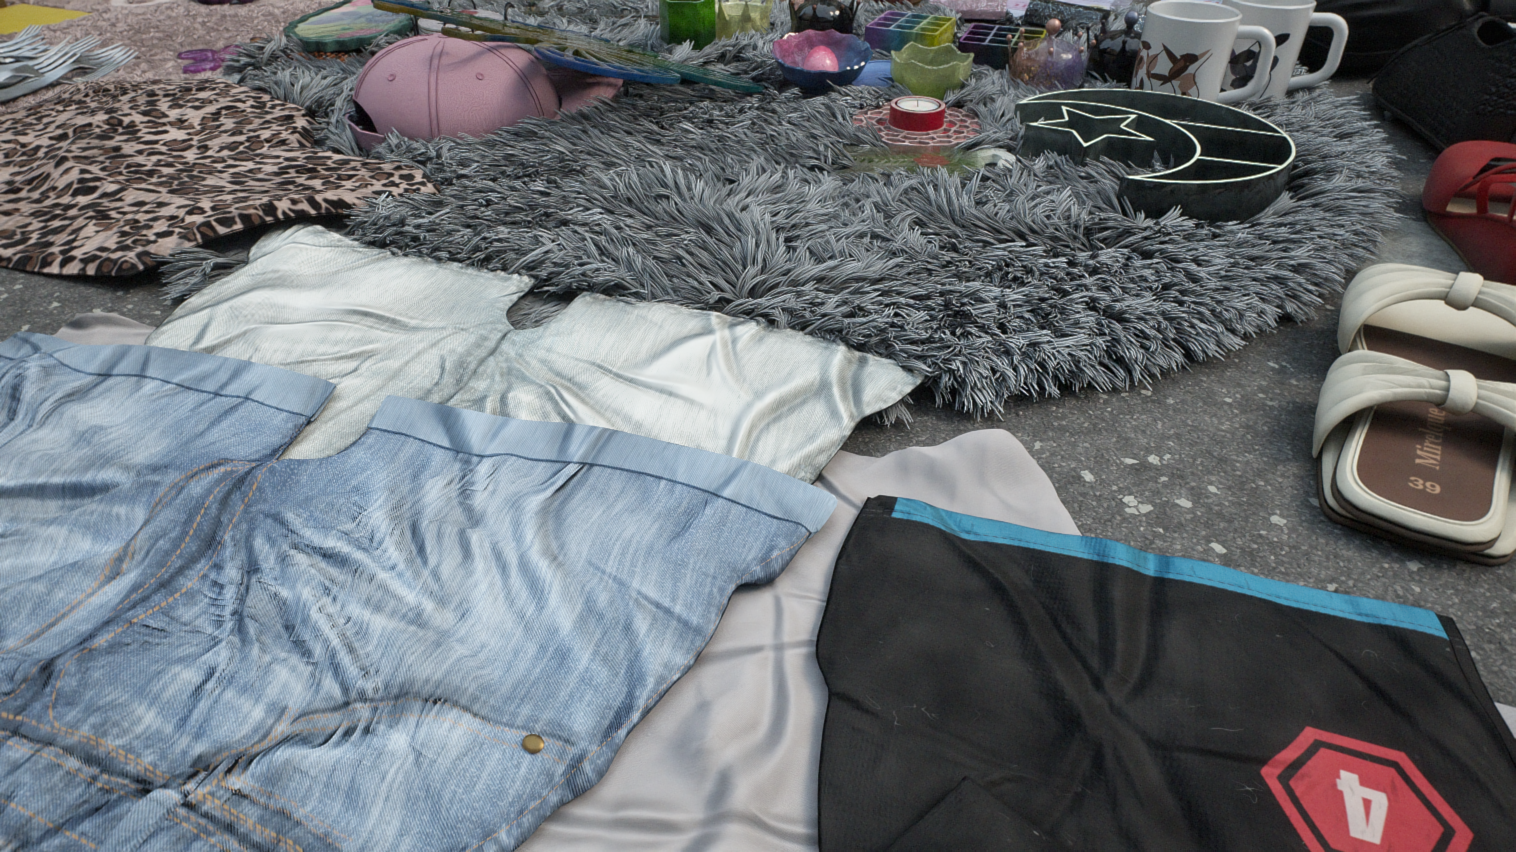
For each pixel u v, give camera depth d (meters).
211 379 0.544
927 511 0.473
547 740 0.360
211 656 0.391
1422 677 0.392
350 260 0.673
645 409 0.526
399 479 0.480
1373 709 0.379
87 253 0.684
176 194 0.754
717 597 0.425
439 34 0.877
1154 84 0.907
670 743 0.373
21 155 0.834
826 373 0.550
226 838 0.333
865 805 0.342
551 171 0.801
